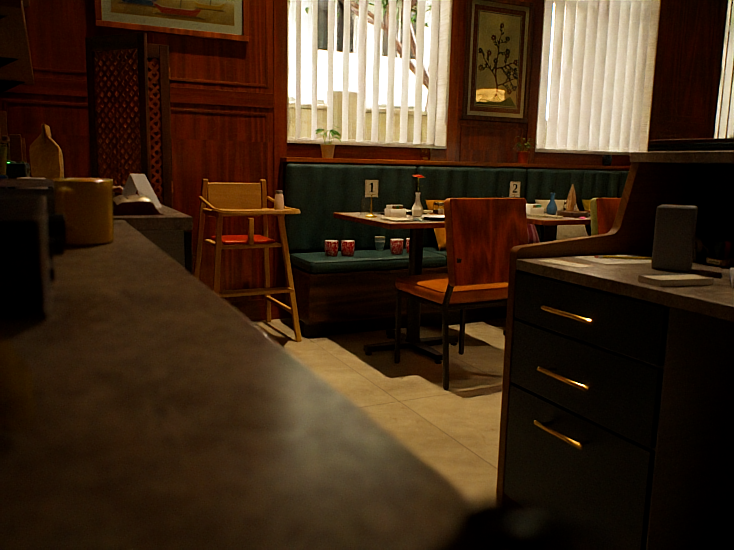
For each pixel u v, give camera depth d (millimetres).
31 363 403
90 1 3633
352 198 4310
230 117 4060
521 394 1816
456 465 2300
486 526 129
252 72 4075
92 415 323
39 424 311
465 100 4717
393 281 4083
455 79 4689
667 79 5585
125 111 3262
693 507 1523
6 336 462
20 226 491
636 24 5380
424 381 3188
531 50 4894
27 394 297
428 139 4776
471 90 4743
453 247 2948
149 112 3496
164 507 239
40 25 3549
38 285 503
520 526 126
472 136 4837
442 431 2592
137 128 3482
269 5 4056
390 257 4060
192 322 514
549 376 1709
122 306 564
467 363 3496
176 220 1474
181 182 3994
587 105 5304
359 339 3927
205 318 528
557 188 5044
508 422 1875
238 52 4020
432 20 4647
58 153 2580
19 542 216
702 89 5783
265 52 4090
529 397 1786
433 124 4701
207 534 223
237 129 4090
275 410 335
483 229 3023
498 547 125
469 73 4715
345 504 244
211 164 4055
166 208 1719
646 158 1909
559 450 1689
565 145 5236
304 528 228
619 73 5421
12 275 494
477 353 3688
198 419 321
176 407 336
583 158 5310
